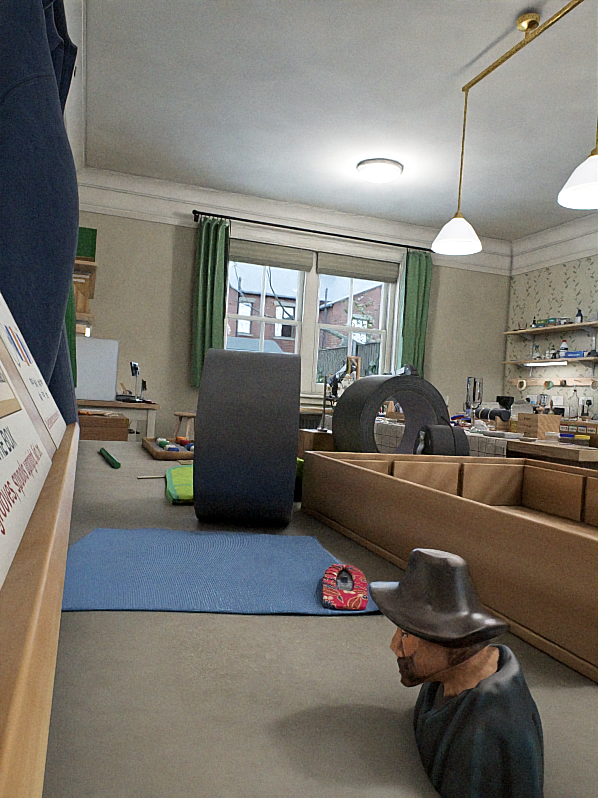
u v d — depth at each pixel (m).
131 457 0.724
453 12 2.755
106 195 5.146
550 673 0.198
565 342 5.554
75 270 3.757
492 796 0.126
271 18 2.881
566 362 5.442
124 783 0.130
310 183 5.039
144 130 4.218
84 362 3.478
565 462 1.823
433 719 0.143
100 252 5.137
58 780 0.129
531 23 2.711
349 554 0.333
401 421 2.904
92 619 0.218
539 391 5.998
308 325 5.847
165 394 5.336
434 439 0.534
